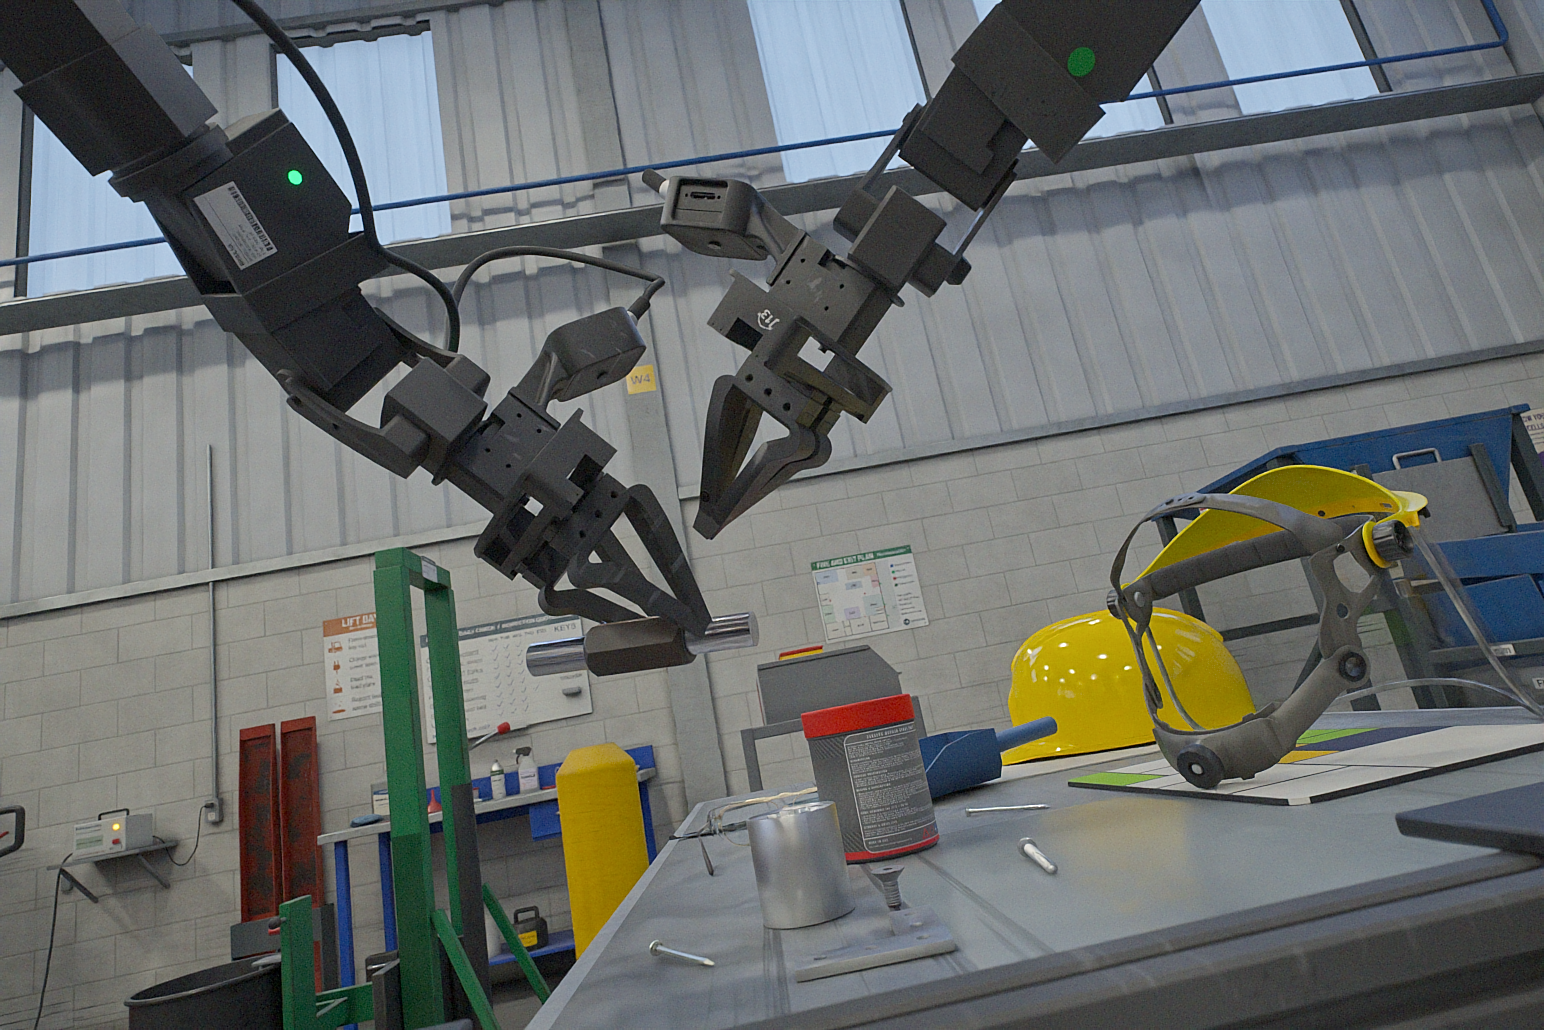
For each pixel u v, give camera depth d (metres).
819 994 0.294
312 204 0.359
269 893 4.340
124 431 5.045
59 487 4.945
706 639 0.416
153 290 4.959
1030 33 0.343
